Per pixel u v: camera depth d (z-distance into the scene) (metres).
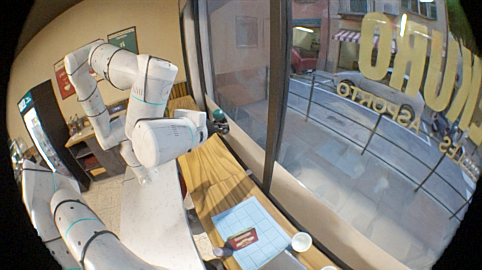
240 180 0.644
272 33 0.467
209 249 0.896
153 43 1.549
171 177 0.692
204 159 0.770
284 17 0.412
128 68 0.222
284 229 0.409
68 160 0.772
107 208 0.953
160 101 0.271
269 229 0.414
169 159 0.250
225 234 0.398
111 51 0.221
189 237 0.403
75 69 0.182
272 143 0.697
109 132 0.418
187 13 1.256
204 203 0.524
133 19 1.197
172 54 1.790
